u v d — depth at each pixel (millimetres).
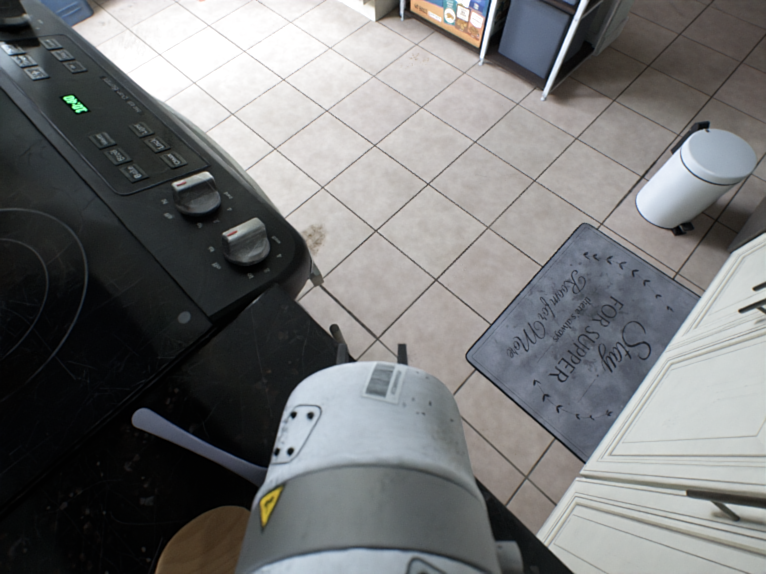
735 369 752
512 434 1156
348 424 129
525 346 1256
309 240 1449
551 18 1493
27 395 323
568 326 1279
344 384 144
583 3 1339
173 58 1890
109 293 360
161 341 340
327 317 1323
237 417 318
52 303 358
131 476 302
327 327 1308
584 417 1163
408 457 107
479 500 115
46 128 444
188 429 315
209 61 1874
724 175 1166
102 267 372
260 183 1564
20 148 437
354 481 99
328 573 83
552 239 1422
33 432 312
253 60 1868
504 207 1485
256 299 360
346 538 88
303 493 100
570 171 1546
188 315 349
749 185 1495
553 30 1516
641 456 813
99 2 2094
